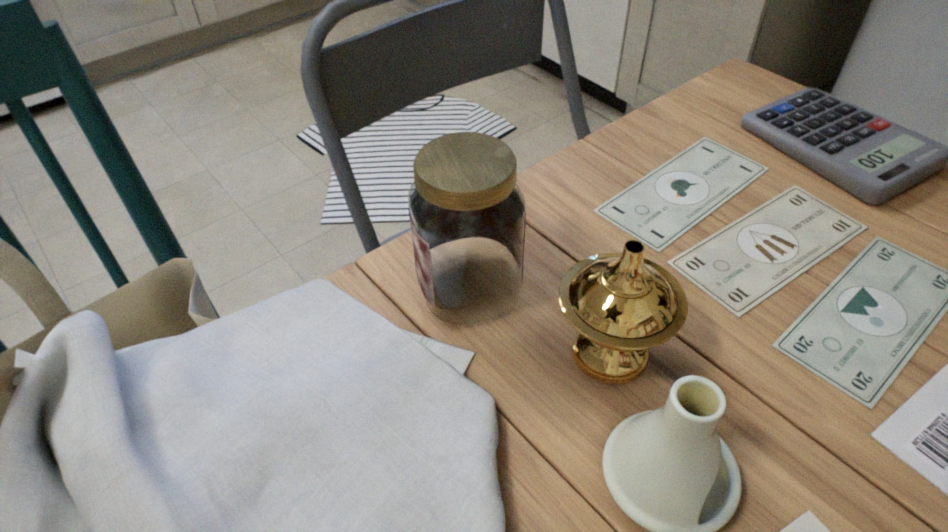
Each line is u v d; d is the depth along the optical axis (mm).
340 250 1567
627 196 524
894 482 350
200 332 423
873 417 378
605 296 356
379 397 375
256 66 2223
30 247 1598
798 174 541
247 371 398
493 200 363
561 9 878
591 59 1847
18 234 1633
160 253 694
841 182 523
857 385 392
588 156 565
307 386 379
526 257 478
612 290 354
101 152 612
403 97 856
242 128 1953
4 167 1838
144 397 370
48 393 365
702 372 403
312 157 1840
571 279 383
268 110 2022
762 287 451
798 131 556
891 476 352
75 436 339
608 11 1713
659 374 402
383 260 479
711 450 311
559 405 388
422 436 358
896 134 549
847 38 1777
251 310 441
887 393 389
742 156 559
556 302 446
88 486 326
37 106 2068
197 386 381
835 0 1583
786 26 1489
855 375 398
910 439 366
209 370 395
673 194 524
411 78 847
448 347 418
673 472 313
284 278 1504
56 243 1606
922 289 447
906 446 363
